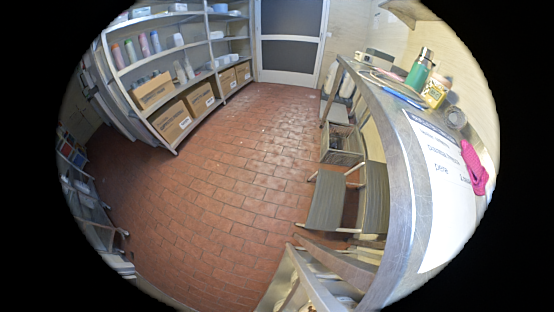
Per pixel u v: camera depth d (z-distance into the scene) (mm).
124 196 709
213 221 746
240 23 1265
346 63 452
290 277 398
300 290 137
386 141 151
